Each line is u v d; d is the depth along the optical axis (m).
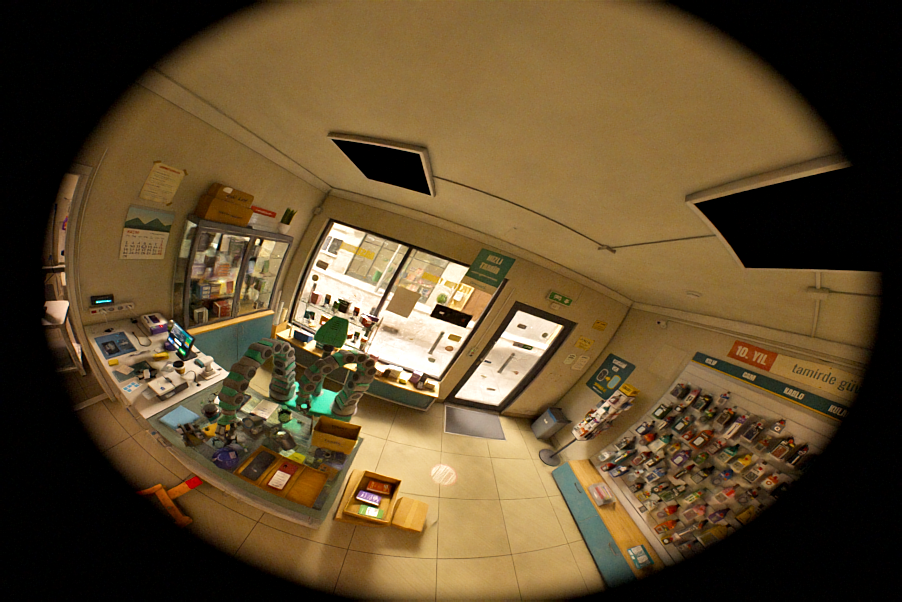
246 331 1.328
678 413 0.859
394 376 2.028
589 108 0.254
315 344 1.986
